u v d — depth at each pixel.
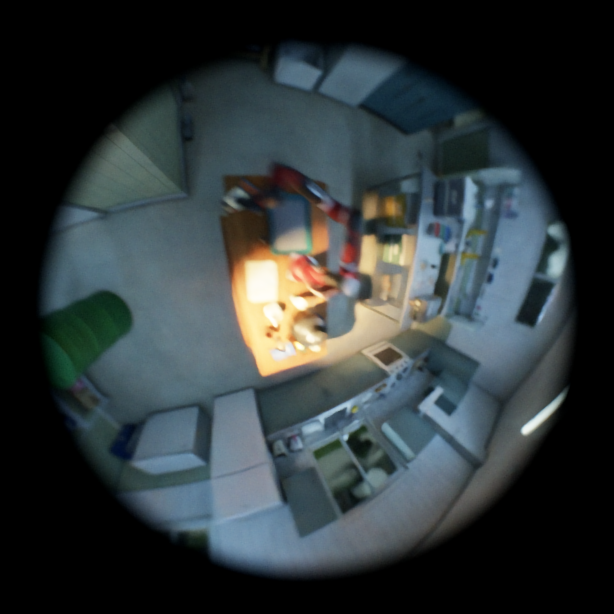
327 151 1.440
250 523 0.998
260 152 1.203
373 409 2.454
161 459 1.163
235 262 0.951
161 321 1.424
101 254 0.896
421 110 1.081
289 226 1.001
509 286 1.720
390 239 1.969
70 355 0.497
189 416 1.801
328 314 2.429
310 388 2.420
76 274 0.801
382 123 1.474
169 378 1.686
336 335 2.702
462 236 1.950
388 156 1.744
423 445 1.503
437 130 1.827
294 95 1.005
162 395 1.712
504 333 1.882
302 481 1.326
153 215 1.035
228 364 2.016
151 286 1.258
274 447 1.661
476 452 1.234
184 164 0.973
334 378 2.594
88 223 0.732
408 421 1.884
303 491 1.222
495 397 2.000
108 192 0.574
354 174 1.690
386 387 2.616
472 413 1.907
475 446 1.310
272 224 0.950
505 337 1.867
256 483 1.094
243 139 1.081
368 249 2.270
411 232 2.557
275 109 1.031
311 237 1.102
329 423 2.204
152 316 1.358
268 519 1.061
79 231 0.704
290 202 0.934
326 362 2.889
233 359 2.021
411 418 1.917
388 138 1.612
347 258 0.826
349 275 0.900
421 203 1.240
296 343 1.438
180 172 0.935
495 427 1.513
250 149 1.154
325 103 1.145
